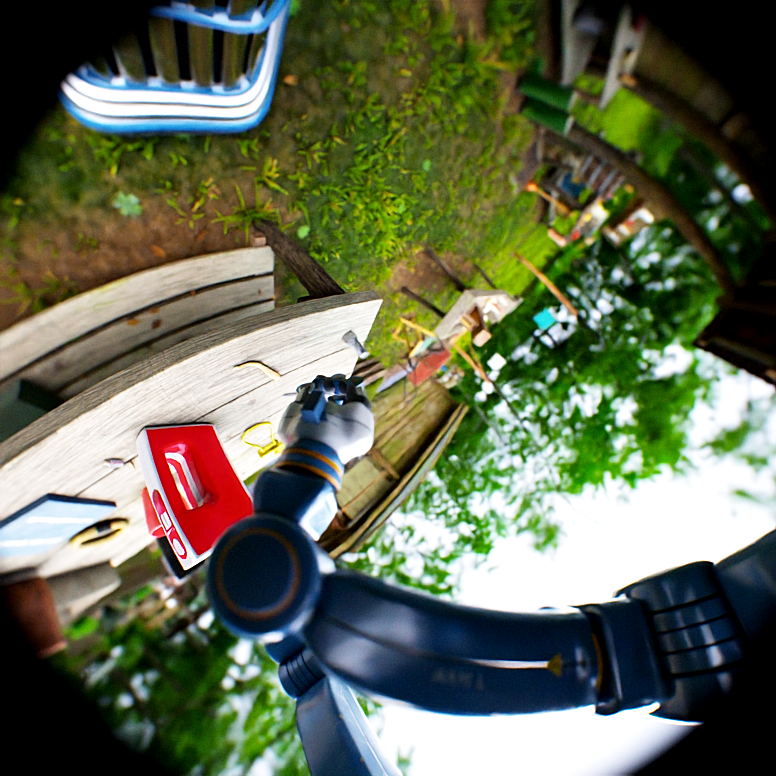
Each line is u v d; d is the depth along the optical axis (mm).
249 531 66
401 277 1506
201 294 359
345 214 687
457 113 354
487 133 491
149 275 196
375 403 4677
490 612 52
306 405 149
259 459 548
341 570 70
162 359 121
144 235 182
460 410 5469
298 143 289
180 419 175
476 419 18227
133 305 196
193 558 89
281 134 234
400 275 1471
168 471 125
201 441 196
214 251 417
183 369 141
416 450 4465
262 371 269
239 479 221
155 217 176
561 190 964
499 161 731
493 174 843
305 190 468
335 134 314
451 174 734
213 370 183
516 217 1654
